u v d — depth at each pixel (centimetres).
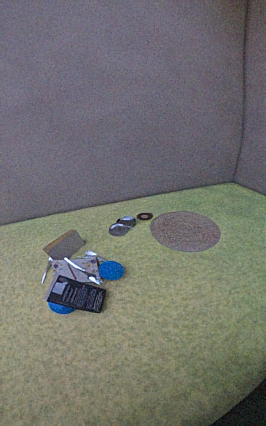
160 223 76.9
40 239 67.0
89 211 93.2
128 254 57.9
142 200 104.3
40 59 27.8
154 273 48.0
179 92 63.2
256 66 43.8
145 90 58.1
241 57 44.5
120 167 87.7
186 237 65.0
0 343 15.4
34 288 39.1
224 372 11.0
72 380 10.8
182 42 34.8
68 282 33.0
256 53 35.9
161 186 108.6
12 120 45.6
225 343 18.4
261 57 35.9
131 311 33.6
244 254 50.4
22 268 47.6
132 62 42.3
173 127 80.3
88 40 26.8
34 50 23.3
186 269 48.3
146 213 86.4
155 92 60.4
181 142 89.6
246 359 12.5
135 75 49.4
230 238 61.3
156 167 96.5
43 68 32.0
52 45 24.2
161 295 38.9
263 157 92.4
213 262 49.6
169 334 24.7
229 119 86.8
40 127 55.0
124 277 46.9
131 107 64.1
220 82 60.9
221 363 13.3
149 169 95.7
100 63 39.0
